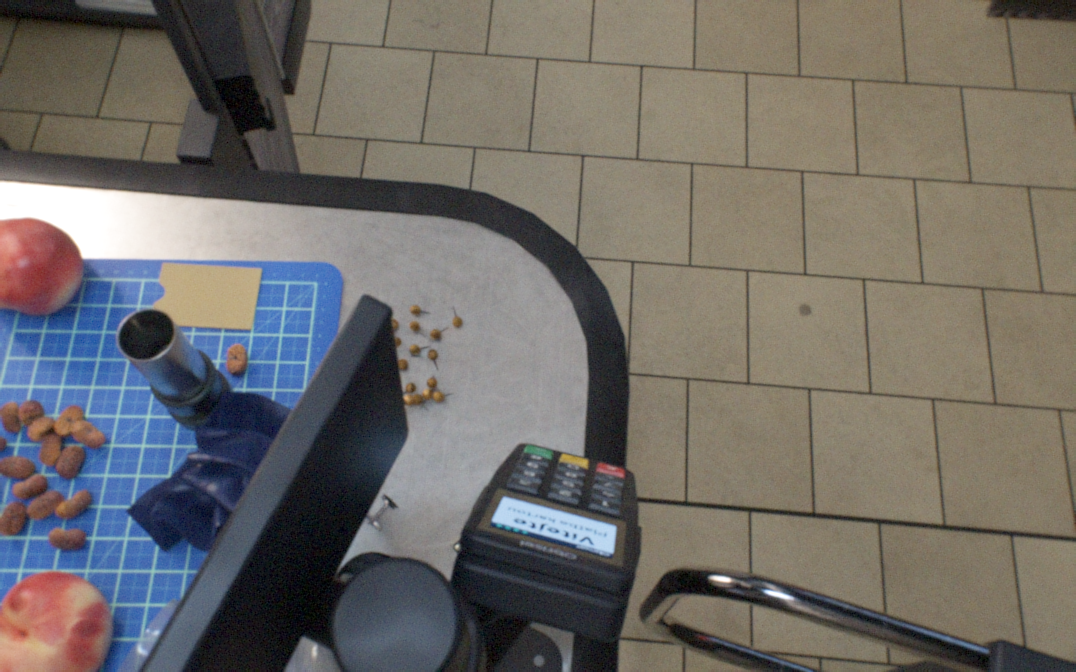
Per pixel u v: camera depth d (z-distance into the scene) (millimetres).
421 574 351
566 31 2051
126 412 855
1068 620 1595
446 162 1925
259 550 329
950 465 1693
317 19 2059
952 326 1794
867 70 2016
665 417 1722
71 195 943
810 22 2063
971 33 2053
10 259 819
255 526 329
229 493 777
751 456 1696
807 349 1775
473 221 932
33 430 822
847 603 793
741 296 1815
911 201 1896
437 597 348
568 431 853
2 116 1959
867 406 1733
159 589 797
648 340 1779
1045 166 1928
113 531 815
